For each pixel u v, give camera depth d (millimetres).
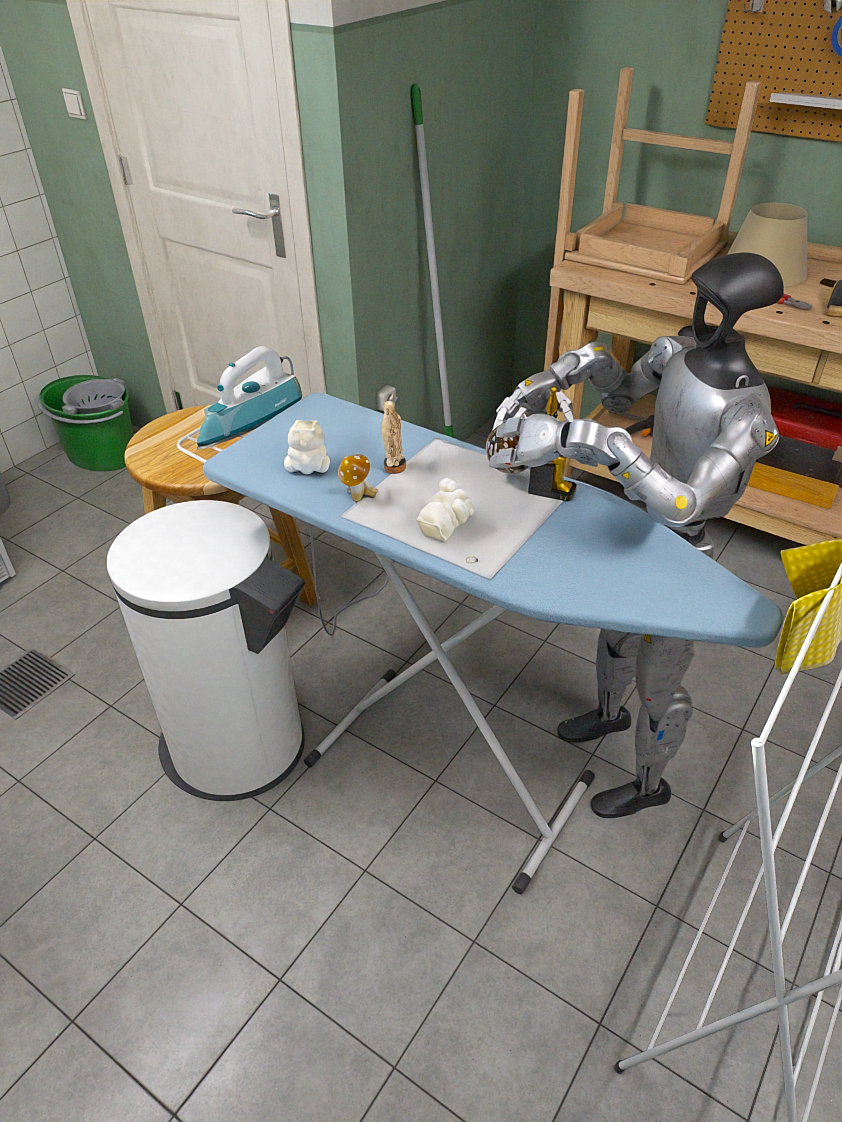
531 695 2373
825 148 2465
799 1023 1709
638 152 2767
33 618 2643
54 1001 1763
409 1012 1734
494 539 1507
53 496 3142
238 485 1662
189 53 2305
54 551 2895
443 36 2369
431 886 1942
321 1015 1732
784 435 2693
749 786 2135
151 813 2101
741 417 1354
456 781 2158
